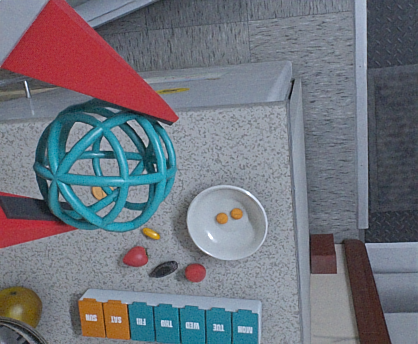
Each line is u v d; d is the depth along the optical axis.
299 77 1.344
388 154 1.376
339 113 1.363
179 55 1.367
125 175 0.133
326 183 1.435
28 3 0.079
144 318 0.533
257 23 1.311
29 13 0.081
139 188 0.514
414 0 1.243
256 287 0.535
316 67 1.329
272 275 0.528
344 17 1.278
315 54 1.318
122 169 0.132
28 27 0.084
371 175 1.407
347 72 1.323
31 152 0.517
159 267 0.532
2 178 0.532
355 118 1.360
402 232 1.455
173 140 0.491
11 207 0.138
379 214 1.446
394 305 1.322
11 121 0.527
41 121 0.508
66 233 0.544
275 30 1.311
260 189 0.496
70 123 0.155
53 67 0.099
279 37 1.316
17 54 0.090
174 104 0.628
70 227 0.158
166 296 0.546
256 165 0.488
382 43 1.287
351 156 1.399
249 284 0.535
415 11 1.251
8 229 0.133
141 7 1.226
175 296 0.546
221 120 0.478
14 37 0.082
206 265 0.534
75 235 0.544
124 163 0.132
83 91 0.111
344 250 1.445
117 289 0.560
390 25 1.270
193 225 0.494
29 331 0.396
